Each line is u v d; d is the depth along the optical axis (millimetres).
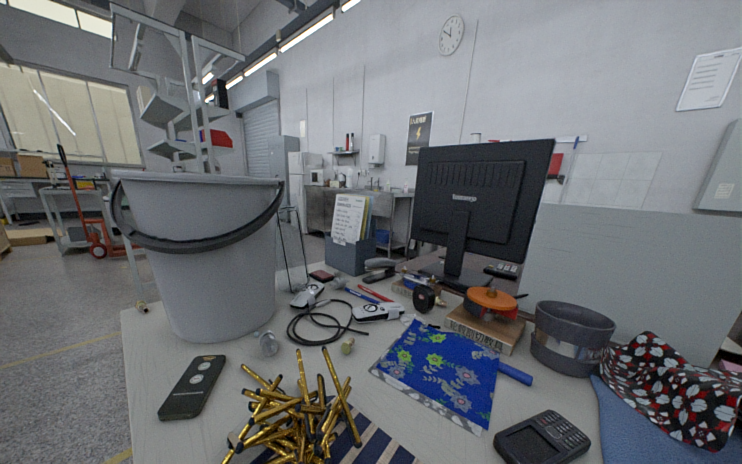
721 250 431
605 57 2301
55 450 1103
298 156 5061
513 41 2761
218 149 2365
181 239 373
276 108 6417
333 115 5045
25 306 2206
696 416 295
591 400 372
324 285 728
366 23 4081
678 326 482
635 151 2277
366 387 374
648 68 2138
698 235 446
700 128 2010
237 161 8541
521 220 674
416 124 3775
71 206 6050
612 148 2376
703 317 459
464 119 3276
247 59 4067
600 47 2312
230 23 7099
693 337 471
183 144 2162
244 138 8169
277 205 438
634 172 2301
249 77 7290
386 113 4128
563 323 401
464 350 449
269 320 535
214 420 312
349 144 4874
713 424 278
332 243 855
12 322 1974
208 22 7108
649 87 2153
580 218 555
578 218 558
